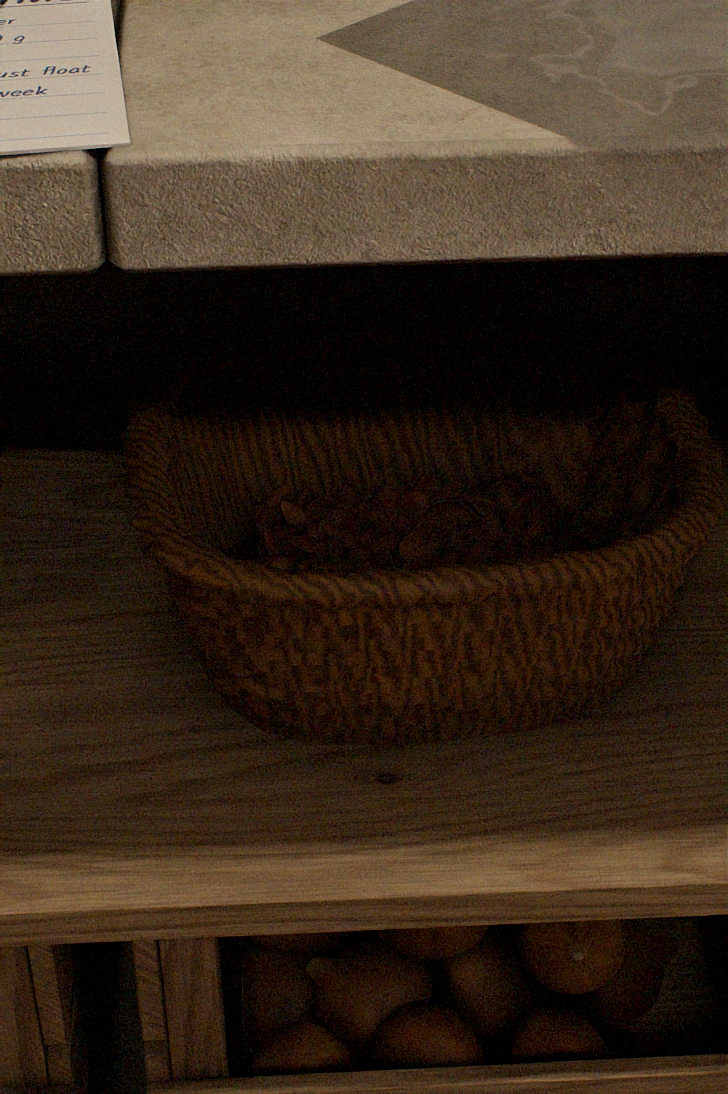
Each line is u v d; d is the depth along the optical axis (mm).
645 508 1023
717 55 650
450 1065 1075
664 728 974
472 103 619
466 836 912
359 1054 1137
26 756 958
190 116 611
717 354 1266
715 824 919
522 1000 1140
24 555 1093
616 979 1137
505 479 1054
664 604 949
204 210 601
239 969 1253
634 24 673
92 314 1220
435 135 599
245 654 918
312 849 906
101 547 1099
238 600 872
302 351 1045
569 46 657
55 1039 1001
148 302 1217
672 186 605
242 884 888
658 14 681
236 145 593
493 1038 1149
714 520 912
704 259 1220
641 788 939
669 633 1035
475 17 679
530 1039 1095
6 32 665
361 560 989
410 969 1138
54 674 1008
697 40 661
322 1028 1106
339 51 654
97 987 1165
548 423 1074
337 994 1135
